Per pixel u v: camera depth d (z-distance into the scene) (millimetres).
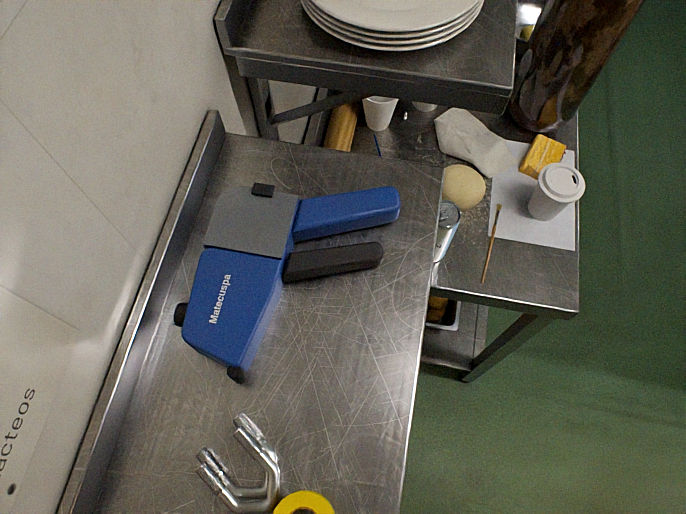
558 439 1676
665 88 2325
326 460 398
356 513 382
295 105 890
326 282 462
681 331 1832
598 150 2173
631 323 1846
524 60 1001
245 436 382
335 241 479
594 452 1658
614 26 830
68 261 322
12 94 251
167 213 456
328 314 449
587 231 2006
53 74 278
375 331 442
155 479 392
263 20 520
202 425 409
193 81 460
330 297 456
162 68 399
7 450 290
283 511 359
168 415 412
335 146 1037
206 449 393
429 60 496
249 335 404
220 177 509
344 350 435
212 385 423
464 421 1702
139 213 405
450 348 1607
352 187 504
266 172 512
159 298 440
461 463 1646
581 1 808
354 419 411
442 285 972
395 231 484
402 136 1121
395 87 510
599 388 1747
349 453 400
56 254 309
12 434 292
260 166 515
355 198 462
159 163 424
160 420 410
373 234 482
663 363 1782
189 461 397
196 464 396
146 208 415
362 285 460
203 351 401
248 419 403
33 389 305
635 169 2132
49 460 336
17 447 298
